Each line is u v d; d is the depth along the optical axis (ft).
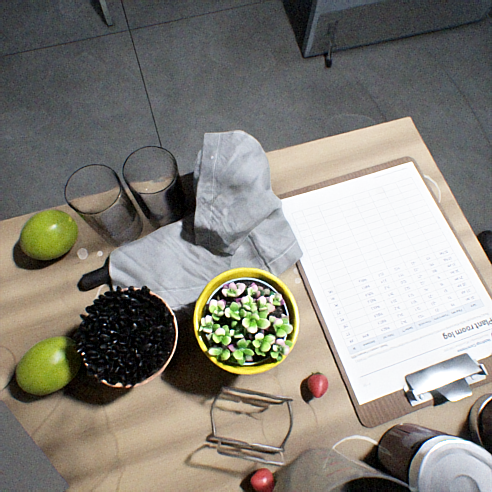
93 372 1.102
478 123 5.333
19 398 1.351
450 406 1.355
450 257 1.530
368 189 1.633
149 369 1.123
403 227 1.574
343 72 5.624
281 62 5.679
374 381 1.370
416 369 1.385
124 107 5.378
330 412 1.345
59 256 1.459
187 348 1.415
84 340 1.137
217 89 5.498
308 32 5.294
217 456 1.295
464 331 1.431
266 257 1.475
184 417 1.335
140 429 1.321
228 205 1.365
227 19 5.965
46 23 5.900
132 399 1.353
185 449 1.301
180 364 1.395
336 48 5.652
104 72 5.588
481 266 1.533
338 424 1.332
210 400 1.355
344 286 1.488
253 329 1.073
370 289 1.485
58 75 5.561
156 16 5.973
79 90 5.473
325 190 1.625
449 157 5.142
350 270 1.509
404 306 1.462
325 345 1.423
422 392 1.326
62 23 5.904
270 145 5.182
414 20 5.541
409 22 5.551
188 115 5.339
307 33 5.335
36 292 1.481
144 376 1.108
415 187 1.639
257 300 1.158
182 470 1.280
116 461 1.287
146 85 5.513
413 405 1.342
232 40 5.819
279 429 1.325
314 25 5.142
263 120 5.321
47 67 5.609
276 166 1.681
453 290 1.484
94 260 1.527
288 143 5.195
